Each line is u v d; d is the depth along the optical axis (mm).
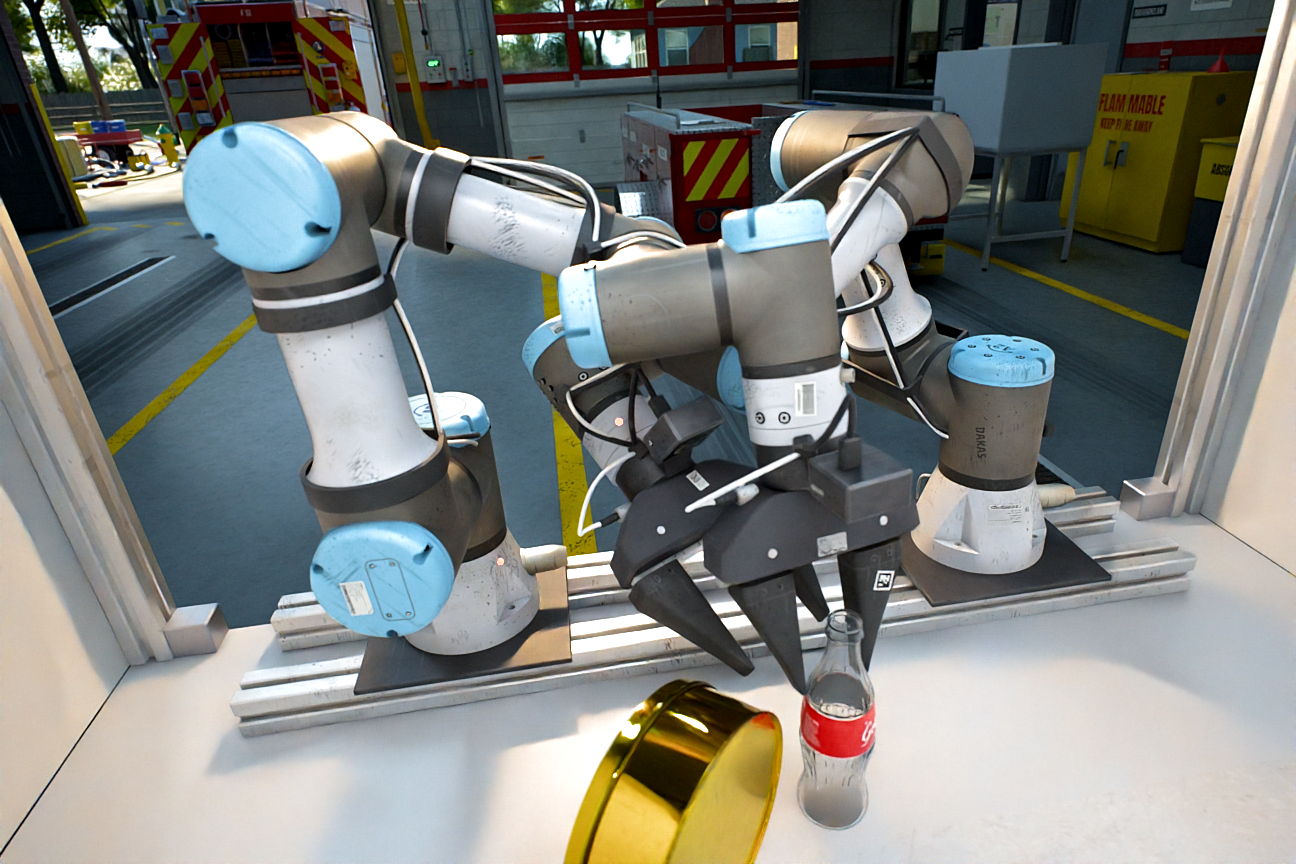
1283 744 602
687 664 706
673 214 4271
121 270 6590
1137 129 5305
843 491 411
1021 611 748
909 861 529
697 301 440
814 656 717
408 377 3849
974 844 538
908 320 746
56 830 586
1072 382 3381
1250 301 785
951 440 729
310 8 10815
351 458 487
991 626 742
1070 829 544
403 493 495
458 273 5868
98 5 49906
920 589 727
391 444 495
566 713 668
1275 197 744
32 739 614
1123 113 5412
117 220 9286
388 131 530
